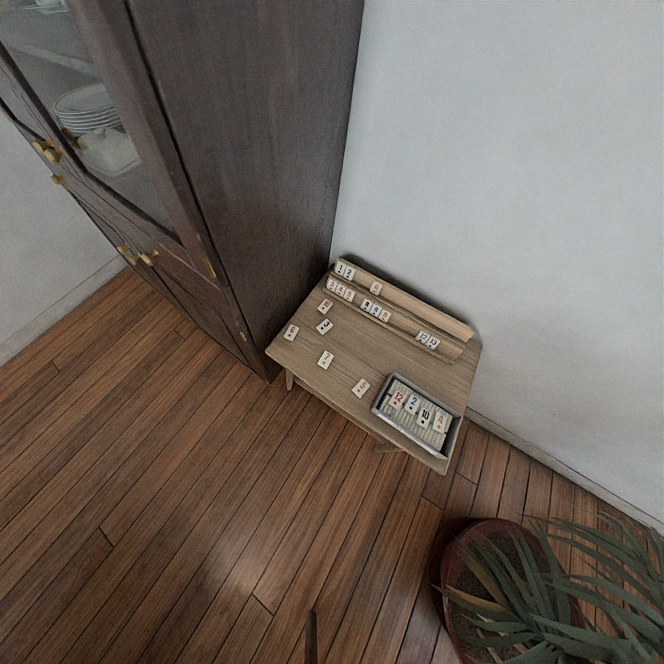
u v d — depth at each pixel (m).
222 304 0.511
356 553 0.839
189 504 0.911
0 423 1.026
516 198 0.447
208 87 0.242
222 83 0.253
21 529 0.821
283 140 0.386
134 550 0.816
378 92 0.472
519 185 0.431
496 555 0.706
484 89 0.374
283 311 0.766
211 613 0.731
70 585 0.745
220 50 0.232
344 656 0.680
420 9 0.354
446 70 0.387
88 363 1.219
